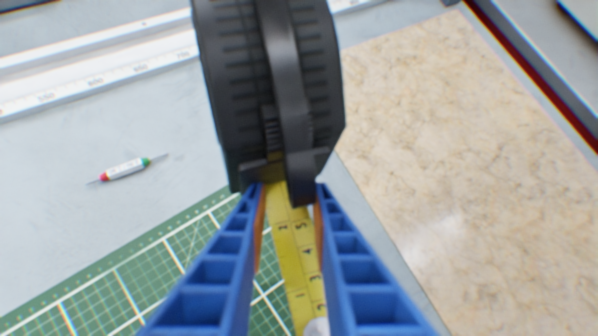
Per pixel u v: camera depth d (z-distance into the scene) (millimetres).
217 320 79
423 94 498
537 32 587
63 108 416
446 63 527
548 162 484
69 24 461
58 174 386
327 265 98
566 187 472
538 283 414
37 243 356
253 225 108
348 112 468
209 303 77
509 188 459
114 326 336
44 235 360
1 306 331
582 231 450
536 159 483
